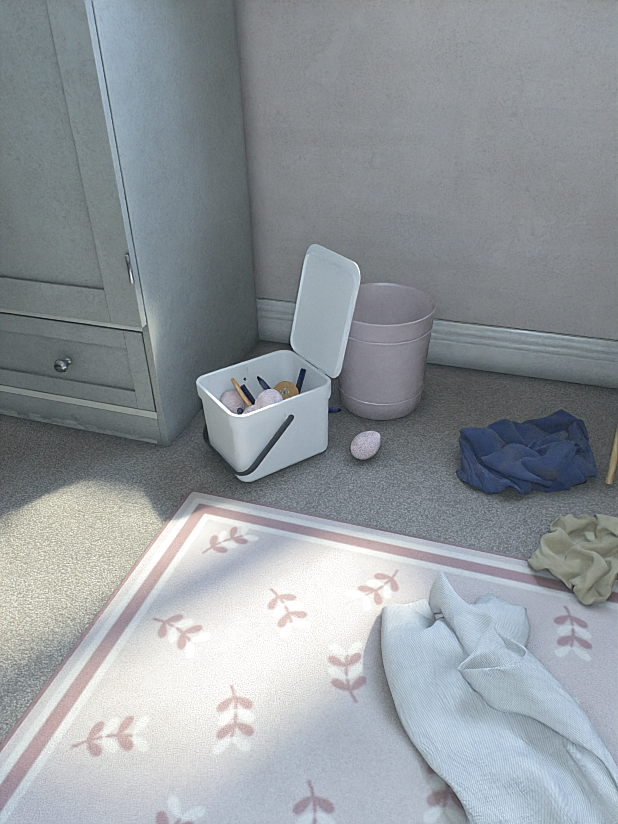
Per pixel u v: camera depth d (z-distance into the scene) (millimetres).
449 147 1593
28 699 1036
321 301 1470
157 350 1463
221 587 1210
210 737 973
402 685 989
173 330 1517
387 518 1361
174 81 1361
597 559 1191
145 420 1562
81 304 1412
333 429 1630
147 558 1274
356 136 1648
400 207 1706
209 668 1069
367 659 1077
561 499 1399
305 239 1834
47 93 1191
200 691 1035
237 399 1496
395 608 1103
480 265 1719
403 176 1663
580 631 1115
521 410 1683
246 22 1589
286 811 885
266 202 1813
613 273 1627
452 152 1597
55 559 1284
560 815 828
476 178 1611
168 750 957
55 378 1584
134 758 949
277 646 1102
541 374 1807
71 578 1242
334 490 1438
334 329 1444
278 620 1146
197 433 1627
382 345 1525
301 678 1051
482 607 1097
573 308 1702
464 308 1794
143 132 1285
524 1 1397
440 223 1695
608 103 1445
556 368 1785
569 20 1390
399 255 1774
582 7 1372
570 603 1164
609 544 1230
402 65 1533
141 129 1278
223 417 1385
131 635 1126
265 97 1667
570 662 1065
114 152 1212
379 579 1219
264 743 963
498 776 882
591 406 1692
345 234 1790
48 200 1310
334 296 1431
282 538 1312
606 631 1113
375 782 914
